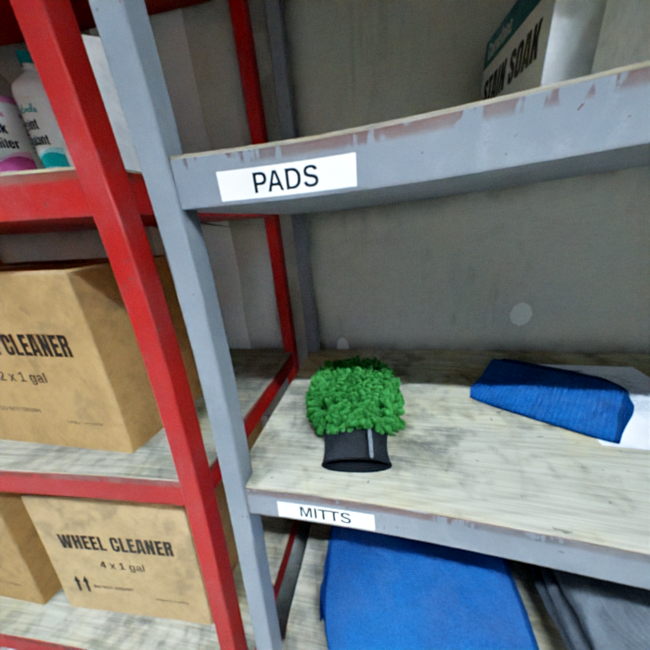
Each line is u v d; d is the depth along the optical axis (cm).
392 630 53.8
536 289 67.0
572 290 65.7
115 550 62.7
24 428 55.7
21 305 45.2
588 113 21.5
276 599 71.0
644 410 49.8
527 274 66.4
